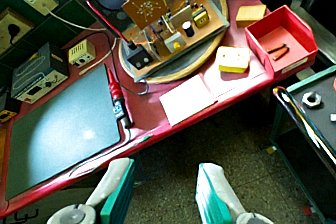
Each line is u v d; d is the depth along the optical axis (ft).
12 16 2.445
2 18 2.443
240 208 0.247
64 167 2.136
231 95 1.620
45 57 2.605
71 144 2.215
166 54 1.826
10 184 2.438
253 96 4.129
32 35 2.834
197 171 4.100
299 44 1.512
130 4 1.209
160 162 4.541
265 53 1.379
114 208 0.236
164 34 1.931
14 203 2.340
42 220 4.133
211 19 1.735
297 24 1.406
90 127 2.178
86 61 2.610
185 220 3.873
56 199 2.963
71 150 2.181
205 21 1.716
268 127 3.797
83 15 2.827
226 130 4.130
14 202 2.346
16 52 2.975
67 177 2.109
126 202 0.304
